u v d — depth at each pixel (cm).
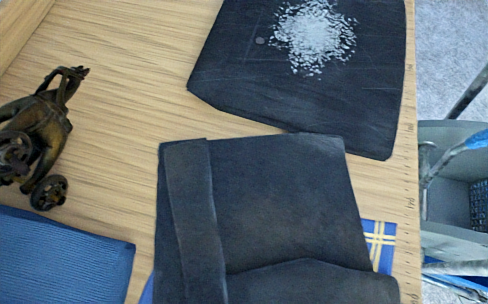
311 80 38.9
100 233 33.9
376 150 35.2
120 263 30.7
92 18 48.7
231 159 37.3
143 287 31.5
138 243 33.4
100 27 47.8
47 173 35.7
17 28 44.4
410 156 37.5
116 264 30.5
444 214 79.2
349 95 37.9
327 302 28.6
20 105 31.3
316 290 29.0
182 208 33.8
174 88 42.5
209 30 47.2
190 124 39.9
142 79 43.2
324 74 39.3
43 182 32.5
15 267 28.4
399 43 41.6
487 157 66.2
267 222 33.8
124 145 38.7
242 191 35.4
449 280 90.6
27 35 46.3
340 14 44.0
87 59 45.0
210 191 34.5
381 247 32.8
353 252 32.3
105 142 38.9
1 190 36.3
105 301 28.7
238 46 41.6
